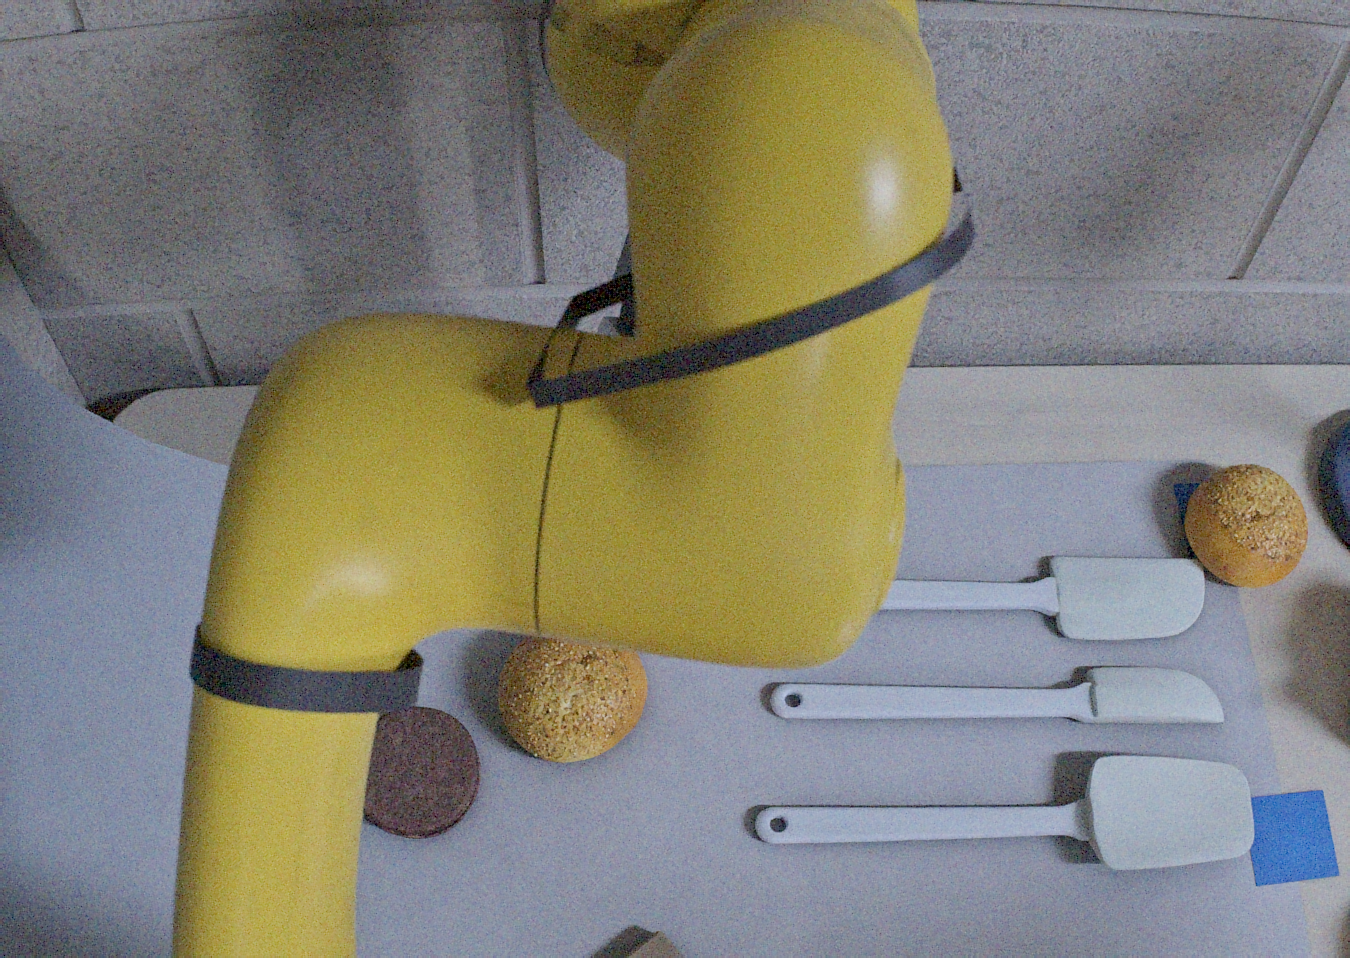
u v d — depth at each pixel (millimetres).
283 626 341
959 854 694
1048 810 695
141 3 590
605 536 334
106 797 649
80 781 640
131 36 610
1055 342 852
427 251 755
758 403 316
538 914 676
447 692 732
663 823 700
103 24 598
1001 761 718
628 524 333
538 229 747
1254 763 718
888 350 317
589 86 424
